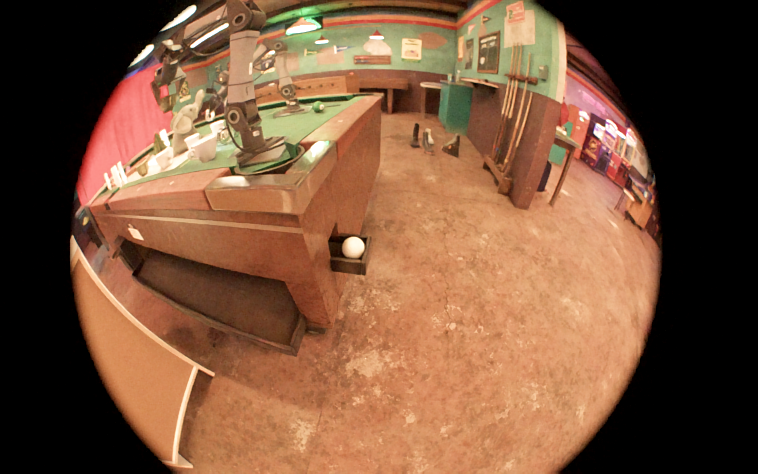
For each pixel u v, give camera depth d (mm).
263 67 3911
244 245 425
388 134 2981
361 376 798
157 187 358
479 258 1241
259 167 441
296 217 344
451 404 685
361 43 3418
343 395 739
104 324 231
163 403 389
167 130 1465
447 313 995
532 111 1183
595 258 1178
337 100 1134
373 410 693
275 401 699
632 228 1546
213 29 1850
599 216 1664
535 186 1455
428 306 1029
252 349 860
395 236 1389
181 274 727
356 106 748
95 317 195
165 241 507
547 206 1703
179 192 318
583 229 1459
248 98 400
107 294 262
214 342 858
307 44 3485
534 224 1486
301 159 346
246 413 638
